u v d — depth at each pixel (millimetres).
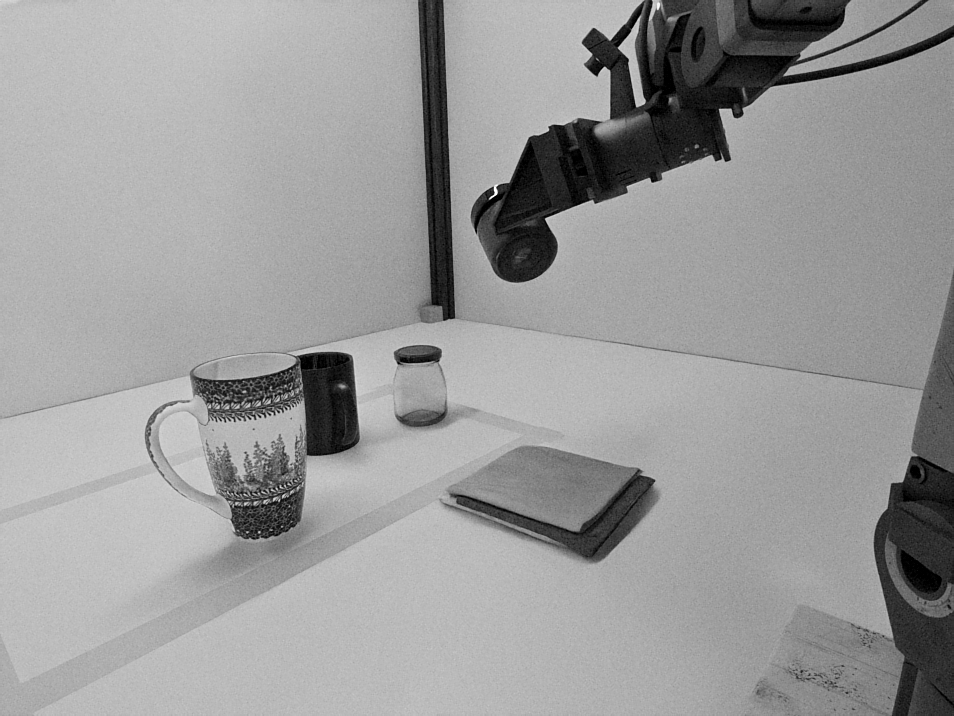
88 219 823
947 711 216
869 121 771
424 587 413
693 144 473
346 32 1094
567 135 496
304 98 1050
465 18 1184
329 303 1157
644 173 504
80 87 791
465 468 598
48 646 360
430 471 594
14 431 731
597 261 1097
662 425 697
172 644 362
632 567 429
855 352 840
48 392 817
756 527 475
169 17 862
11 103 737
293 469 468
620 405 769
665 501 521
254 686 328
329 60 1076
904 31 725
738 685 320
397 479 578
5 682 331
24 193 762
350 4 1091
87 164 812
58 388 825
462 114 1242
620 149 494
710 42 390
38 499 552
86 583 423
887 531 236
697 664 336
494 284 1280
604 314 1110
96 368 859
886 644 329
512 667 338
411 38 1212
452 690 323
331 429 634
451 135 1275
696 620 372
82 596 409
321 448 636
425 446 656
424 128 1271
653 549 450
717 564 428
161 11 853
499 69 1155
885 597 238
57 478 596
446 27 1222
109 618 386
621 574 421
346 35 1095
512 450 604
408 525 494
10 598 407
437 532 483
